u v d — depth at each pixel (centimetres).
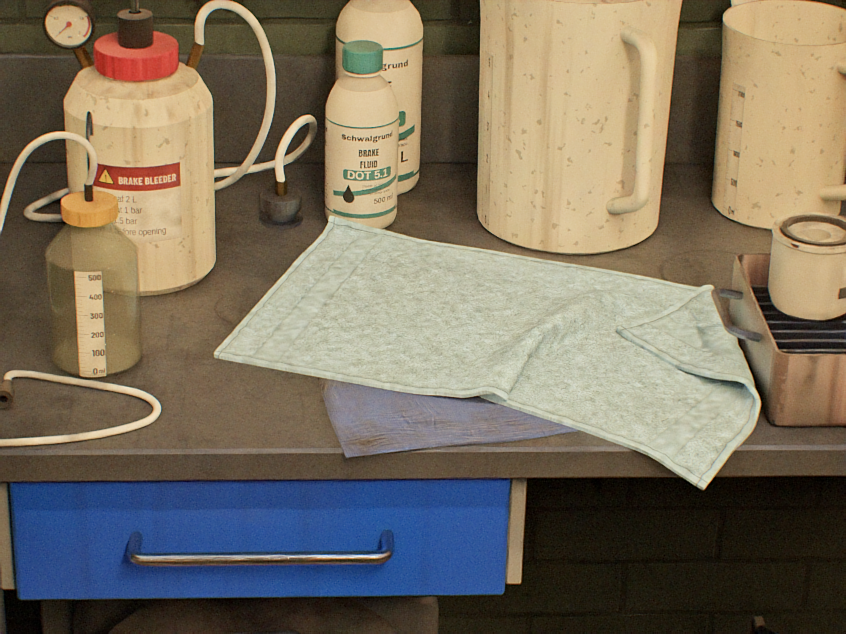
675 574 257.0
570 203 205.8
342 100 206.5
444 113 226.1
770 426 179.1
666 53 203.5
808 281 183.4
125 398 180.7
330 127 208.3
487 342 190.6
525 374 185.3
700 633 261.1
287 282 200.7
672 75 209.2
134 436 175.0
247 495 176.7
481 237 211.9
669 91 207.4
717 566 256.8
